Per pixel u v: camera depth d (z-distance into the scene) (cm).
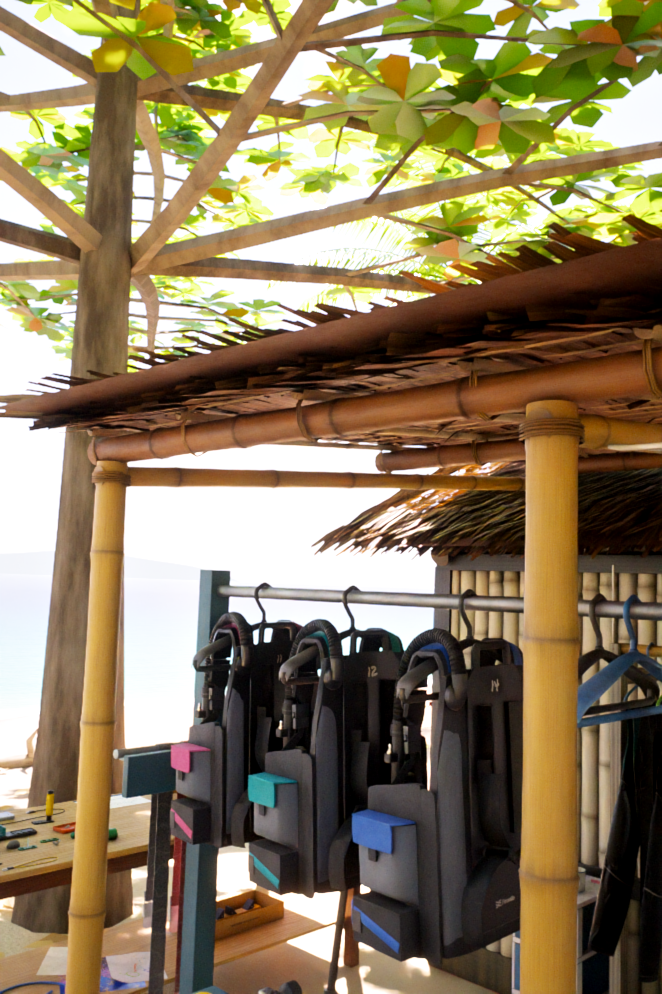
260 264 565.8
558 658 135.9
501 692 190.0
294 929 415.4
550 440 139.4
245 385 178.3
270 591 238.7
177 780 228.5
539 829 134.1
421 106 403.1
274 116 604.0
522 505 421.8
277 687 235.2
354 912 180.1
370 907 176.4
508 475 466.1
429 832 171.3
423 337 147.6
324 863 196.6
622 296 126.3
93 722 225.2
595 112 423.2
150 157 676.2
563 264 109.0
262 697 231.0
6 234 508.4
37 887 318.2
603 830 378.4
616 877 313.6
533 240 532.8
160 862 253.3
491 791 176.7
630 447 139.6
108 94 518.5
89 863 222.0
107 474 230.6
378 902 176.4
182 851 258.7
